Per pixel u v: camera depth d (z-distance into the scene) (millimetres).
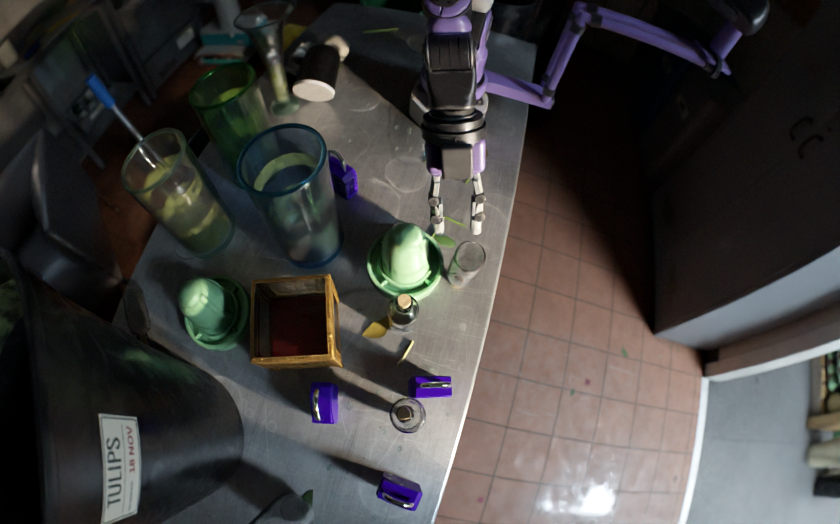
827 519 965
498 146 632
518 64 751
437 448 431
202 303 380
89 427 124
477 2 401
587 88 2088
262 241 515
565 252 1557
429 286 492
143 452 175
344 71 680
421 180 584
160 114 1677
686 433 1271
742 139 999
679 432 1272
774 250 789
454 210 568
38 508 129
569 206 1660
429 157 359
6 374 160
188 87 1778
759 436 1268
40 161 679
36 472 158
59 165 798
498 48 771
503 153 627
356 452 419
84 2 883
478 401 1277
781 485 1137
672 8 1644
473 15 426
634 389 1340
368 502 394
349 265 515
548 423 1263
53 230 629
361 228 540
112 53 1370
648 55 1873
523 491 1152
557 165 1756
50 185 686
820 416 1194
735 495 1135
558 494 1152
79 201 880
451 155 334
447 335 491
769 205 833
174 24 1544
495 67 734
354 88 660
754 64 1212
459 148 329
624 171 1814
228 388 428
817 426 1188
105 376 161
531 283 1481
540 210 1629
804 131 644
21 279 108
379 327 484
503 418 1259
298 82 561
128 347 219
